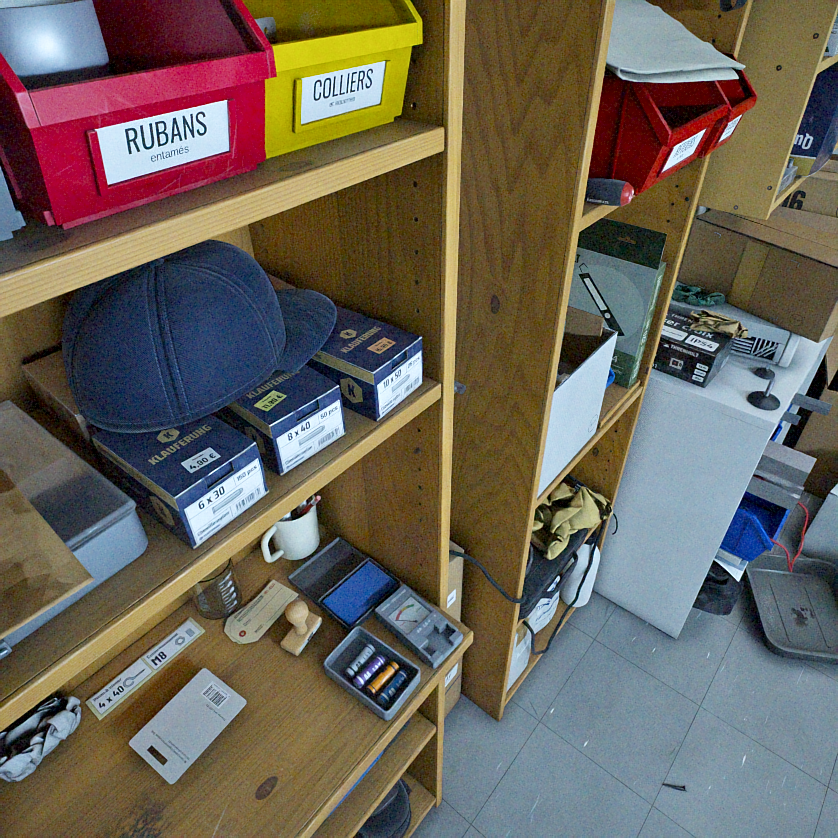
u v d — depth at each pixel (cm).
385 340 61.1
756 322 136.0
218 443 49.3
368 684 82.0
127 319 46.8
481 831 137.9
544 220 76.9
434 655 83.5
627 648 172.0
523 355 90.2
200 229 36.2
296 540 95.5
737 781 145.0
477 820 139.6
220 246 53.7
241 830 69.3
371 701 78.0
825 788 143.5
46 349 62.0
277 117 41.4
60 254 31.0
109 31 44.9
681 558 157.3
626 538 166.5
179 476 46.4
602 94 77.7
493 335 92.1
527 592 131.9
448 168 51.6
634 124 77.0
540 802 142.2
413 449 75.4
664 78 72.9
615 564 174.4
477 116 75.8
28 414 62.5
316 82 41.9
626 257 116.9
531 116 71.3
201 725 76.7
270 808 71.0
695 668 167.0
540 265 80.6
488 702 154.8
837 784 144.1
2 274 29.3
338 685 82.4
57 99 28.7
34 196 32.8
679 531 153.4
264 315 52.8
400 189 56.0
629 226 113.5
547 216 76.4
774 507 159.0
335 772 73.9
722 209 111.7
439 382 66.0
